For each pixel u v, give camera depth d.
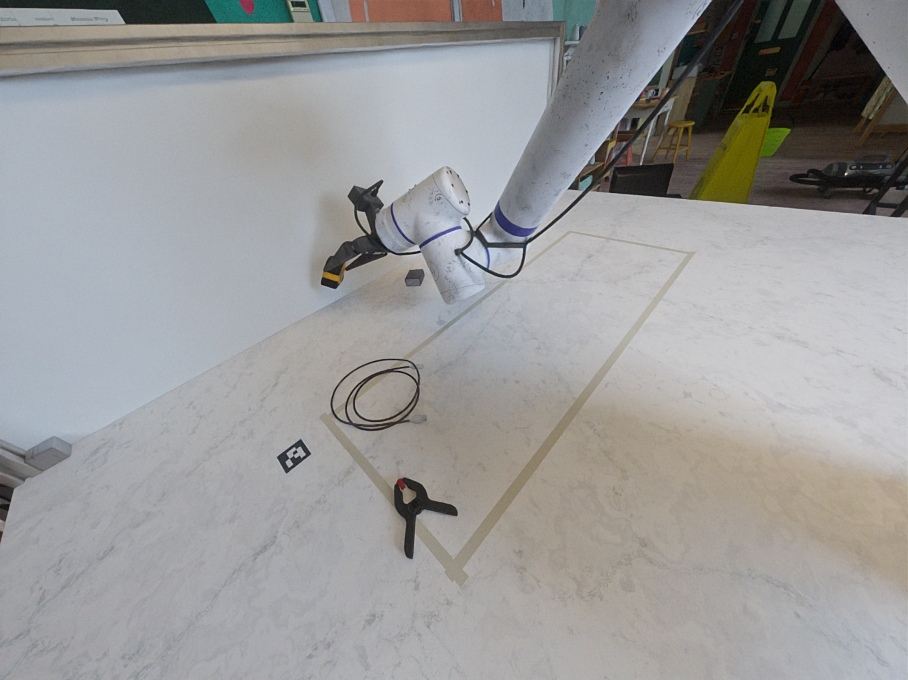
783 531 0.332
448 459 0.451
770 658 0.265
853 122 4.357
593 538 0.351
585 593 0.315
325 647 0.310
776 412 0.438
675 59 4.820
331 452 0.487
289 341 0.745
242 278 0.676
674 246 0.850
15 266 0.451
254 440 0.526
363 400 0.564
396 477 0.440
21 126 0.410
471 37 0.813
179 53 0.461
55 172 0.444
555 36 1.047
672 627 0.288
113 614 0.357
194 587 0.367
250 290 0.698
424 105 0.833
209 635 0.330
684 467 0.397
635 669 0.271
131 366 0.595
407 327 0.723
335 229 0.788
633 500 0.376
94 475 0.514
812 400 0.444
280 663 0.305
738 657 0.268
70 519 0.458
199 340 0.663
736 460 0.395
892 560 0.302
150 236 0.544
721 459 0.399
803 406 0.439
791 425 0.420
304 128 0.650
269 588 0.356
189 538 0.413
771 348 0.528
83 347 0.537
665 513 0.361
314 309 0.833
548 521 0.371
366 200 0.632
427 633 0.308
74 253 0.488
